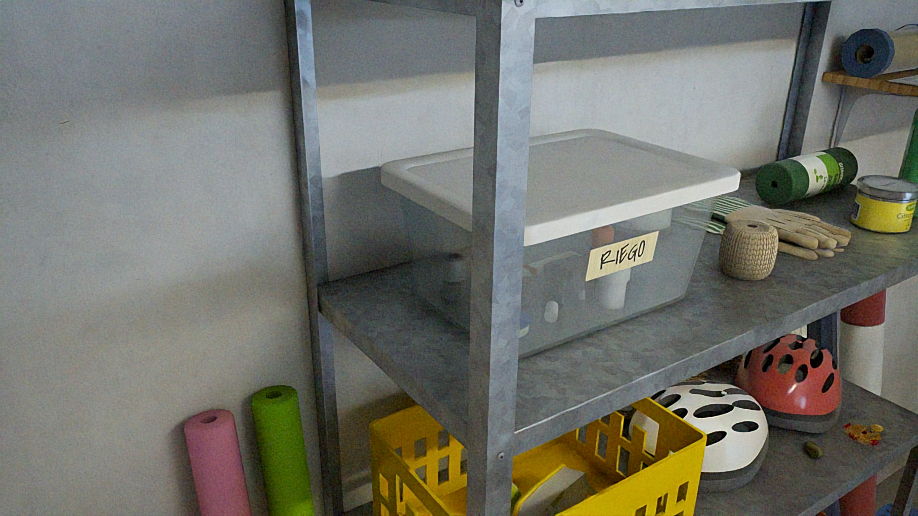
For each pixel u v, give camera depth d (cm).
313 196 96.7
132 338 90.0
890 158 184.6
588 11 58.7
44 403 86.6
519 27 54.8
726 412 126.8
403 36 96.9
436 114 103.9
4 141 75.4
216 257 92.6
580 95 118.2
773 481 126.4
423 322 91.5
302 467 102.5
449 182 86.4
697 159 95.1
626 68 121.9
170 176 86.0
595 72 118.3
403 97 100.0
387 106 99.0
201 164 87.6
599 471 127.7
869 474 131.3
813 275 105.6
